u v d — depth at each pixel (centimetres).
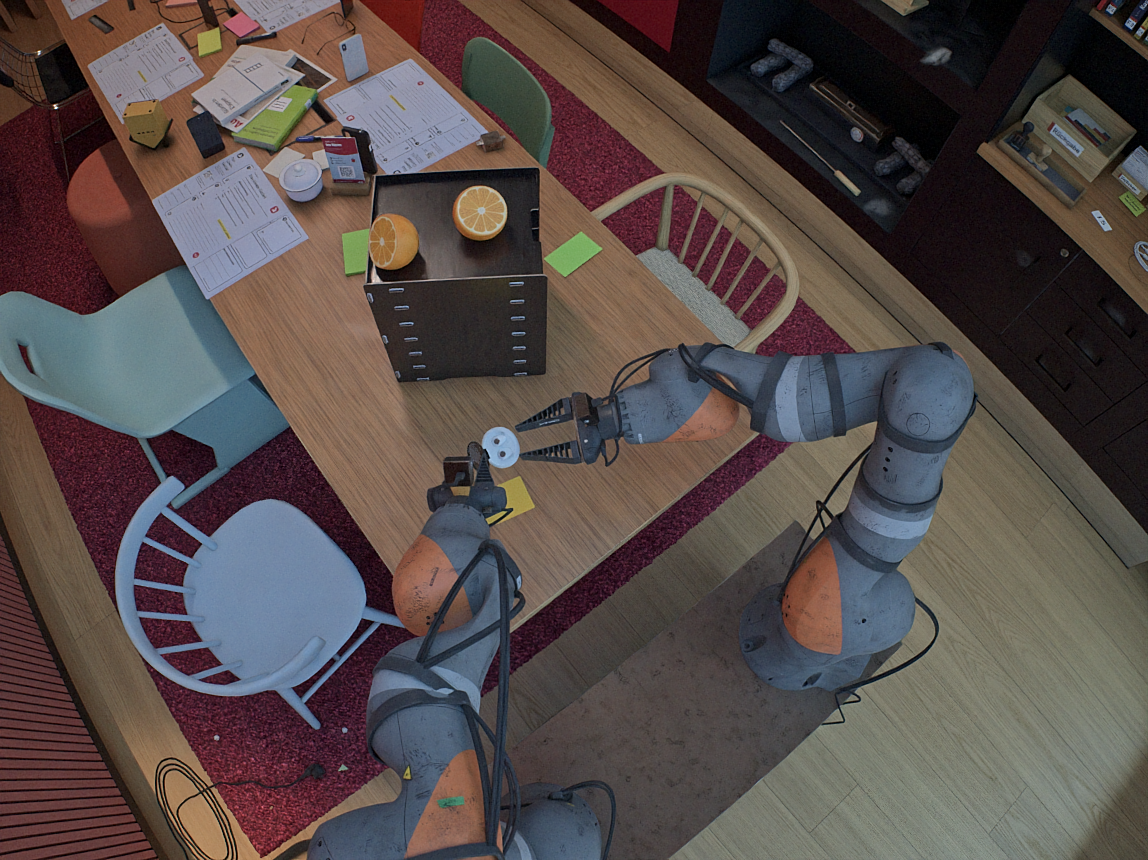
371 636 207.9
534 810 105.2
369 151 177.4
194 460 227.4
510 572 98.0
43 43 320.4
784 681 147.8
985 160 183.0
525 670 208.1
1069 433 210.8
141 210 215.7
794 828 191.7
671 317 171.2
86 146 284.9
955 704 207.5
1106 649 215.1
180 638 203.4
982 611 220.1
